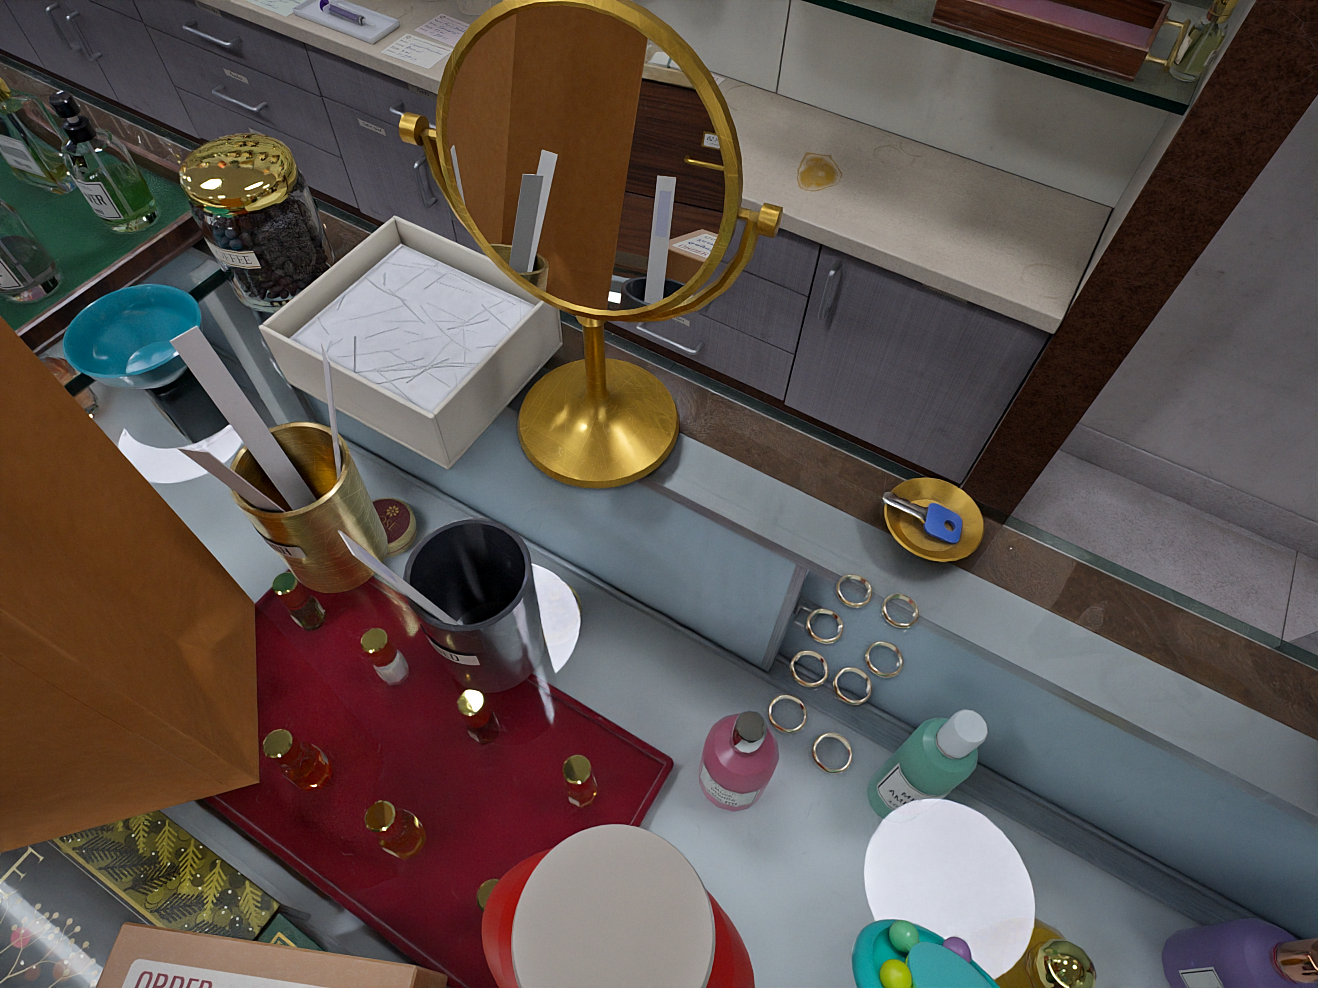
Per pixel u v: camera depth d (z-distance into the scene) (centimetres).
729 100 136.8
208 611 39.9
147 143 70.2
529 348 52.4
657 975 20.2
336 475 44.8
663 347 170.8
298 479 43.3
